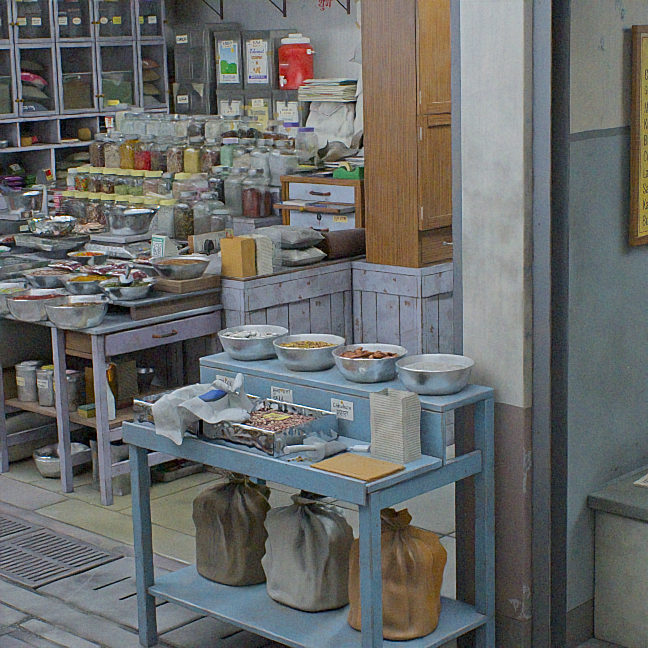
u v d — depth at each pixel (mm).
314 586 3910
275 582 3977
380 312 6056
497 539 3901
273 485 5656
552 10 3648
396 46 5762
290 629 3823
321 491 3546
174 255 6042
